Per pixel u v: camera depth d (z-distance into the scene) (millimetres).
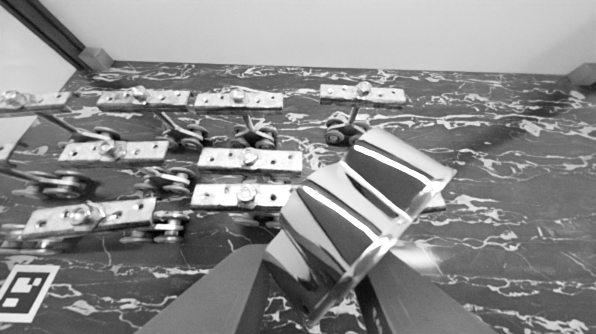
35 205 320
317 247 55
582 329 254
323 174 64
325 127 399
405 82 461
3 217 311
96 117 404
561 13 363
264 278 85
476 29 393
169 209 319
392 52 442
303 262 69
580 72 452
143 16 391
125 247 293
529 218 319
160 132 389
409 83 460
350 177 67
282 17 384
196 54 463
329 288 57
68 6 380
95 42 444
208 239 299
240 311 58
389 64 470
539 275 282
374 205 58
